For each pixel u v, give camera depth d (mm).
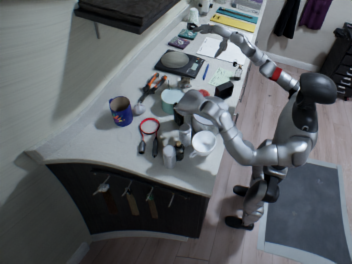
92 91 796
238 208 1454
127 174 746
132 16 628
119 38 915
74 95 707
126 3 666
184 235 1158
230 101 1080
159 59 1192
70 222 971
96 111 821
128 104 850
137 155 756
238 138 706
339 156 2016
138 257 1174
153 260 1171
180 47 1292
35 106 619
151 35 1214
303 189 1681
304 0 2465
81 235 1089
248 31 1682
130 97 950
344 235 1451
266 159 701
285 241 1340
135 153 760
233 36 869
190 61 1203
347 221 1527
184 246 1213
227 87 1034
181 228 1085
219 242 1257
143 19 635
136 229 1146
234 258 1224
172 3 807
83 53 702
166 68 1116
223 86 1033
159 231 1153
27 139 648
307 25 2569
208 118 698
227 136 702
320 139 2124
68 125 708
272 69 915
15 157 654
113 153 732
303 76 739
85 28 683
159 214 987
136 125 853
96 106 815
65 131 703
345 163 1967
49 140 673
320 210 1560
